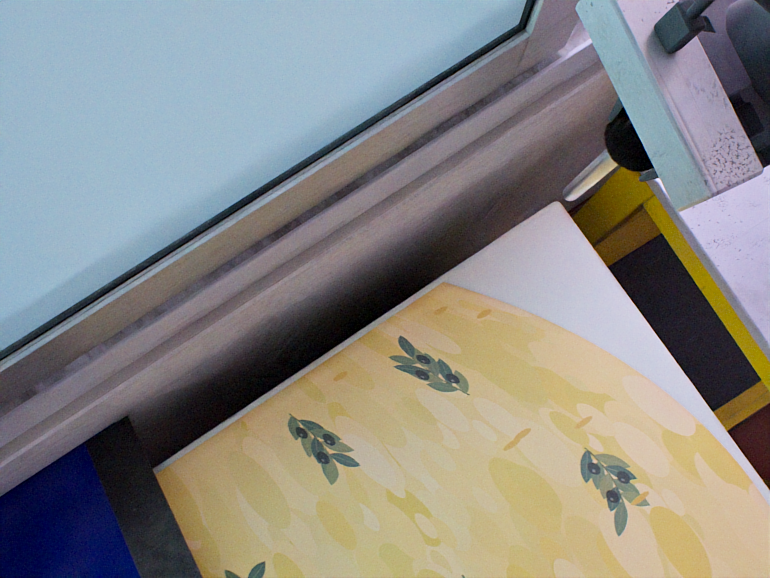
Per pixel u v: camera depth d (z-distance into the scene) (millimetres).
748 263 624
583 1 281
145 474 612
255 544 616
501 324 651
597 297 657
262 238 502
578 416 639
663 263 1206
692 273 669
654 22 265
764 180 637
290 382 640
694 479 632
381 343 646
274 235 512
